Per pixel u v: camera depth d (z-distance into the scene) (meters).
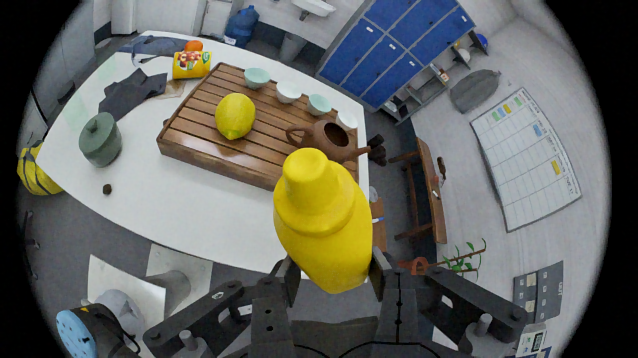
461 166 1.410
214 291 0.071
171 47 0.358
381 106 2.071
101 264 0.185
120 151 0.230
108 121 0.173
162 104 0.307
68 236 0.348
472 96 1.281
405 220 1.751
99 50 0.127
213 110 0.321
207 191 0.309
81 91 0.158
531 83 0.602
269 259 0.320
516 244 0.735
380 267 0.088
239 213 0.325
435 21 0.947
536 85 0.549
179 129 0.273
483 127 1.201
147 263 0.658
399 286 0.066
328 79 1.849
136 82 0.263
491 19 0.716
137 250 0.648
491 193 1.063
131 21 0.696
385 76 1.686
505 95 0.938
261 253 0.318
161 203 0.256
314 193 0.071
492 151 1.095
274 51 1.809
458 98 1.434
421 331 1.169
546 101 0.481
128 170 0.234
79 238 0.413
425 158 1.575
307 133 0.323
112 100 0.213
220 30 1.352
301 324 0.054
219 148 0.302
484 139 1.186
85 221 0.475
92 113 0.190
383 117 2.357
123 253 0.591
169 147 0.258
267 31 1.664
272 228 0.346
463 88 1.382
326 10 1.168
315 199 0.073
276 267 0.109
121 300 0.170
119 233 0.611
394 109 2.254
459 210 1.331
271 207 0.361
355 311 1.126
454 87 1.498
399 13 1.008
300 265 0.097
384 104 2.216
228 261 0.284
